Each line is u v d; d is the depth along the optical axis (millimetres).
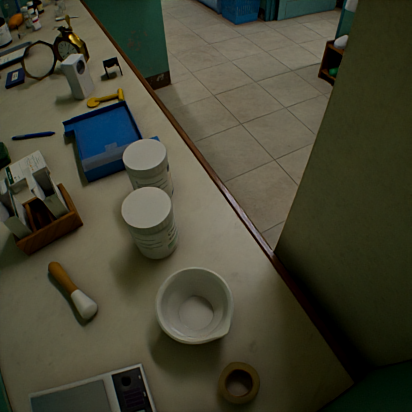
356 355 447
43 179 532
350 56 239
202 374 424
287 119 2095
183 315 462
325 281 451
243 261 527
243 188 1750
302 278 522
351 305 407
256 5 2931
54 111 793
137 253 541
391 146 243
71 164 672
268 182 1771
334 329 485
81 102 810
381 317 351
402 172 243
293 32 2925
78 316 475
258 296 491
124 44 1922
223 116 2123
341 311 440
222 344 449
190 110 2171
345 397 376
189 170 650
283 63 2542
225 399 403
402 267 287
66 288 481
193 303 473
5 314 474
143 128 733
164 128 731
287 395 402
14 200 505
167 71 2262
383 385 314
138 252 542
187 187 624
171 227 481
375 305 354
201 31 2946
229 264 525
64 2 1378
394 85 213
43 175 527
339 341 485
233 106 2188
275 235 1569
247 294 493
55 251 545
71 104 807
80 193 623
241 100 2229
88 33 1088
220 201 602
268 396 403
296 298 489
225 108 2175
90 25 1137
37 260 534
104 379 394
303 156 1886
